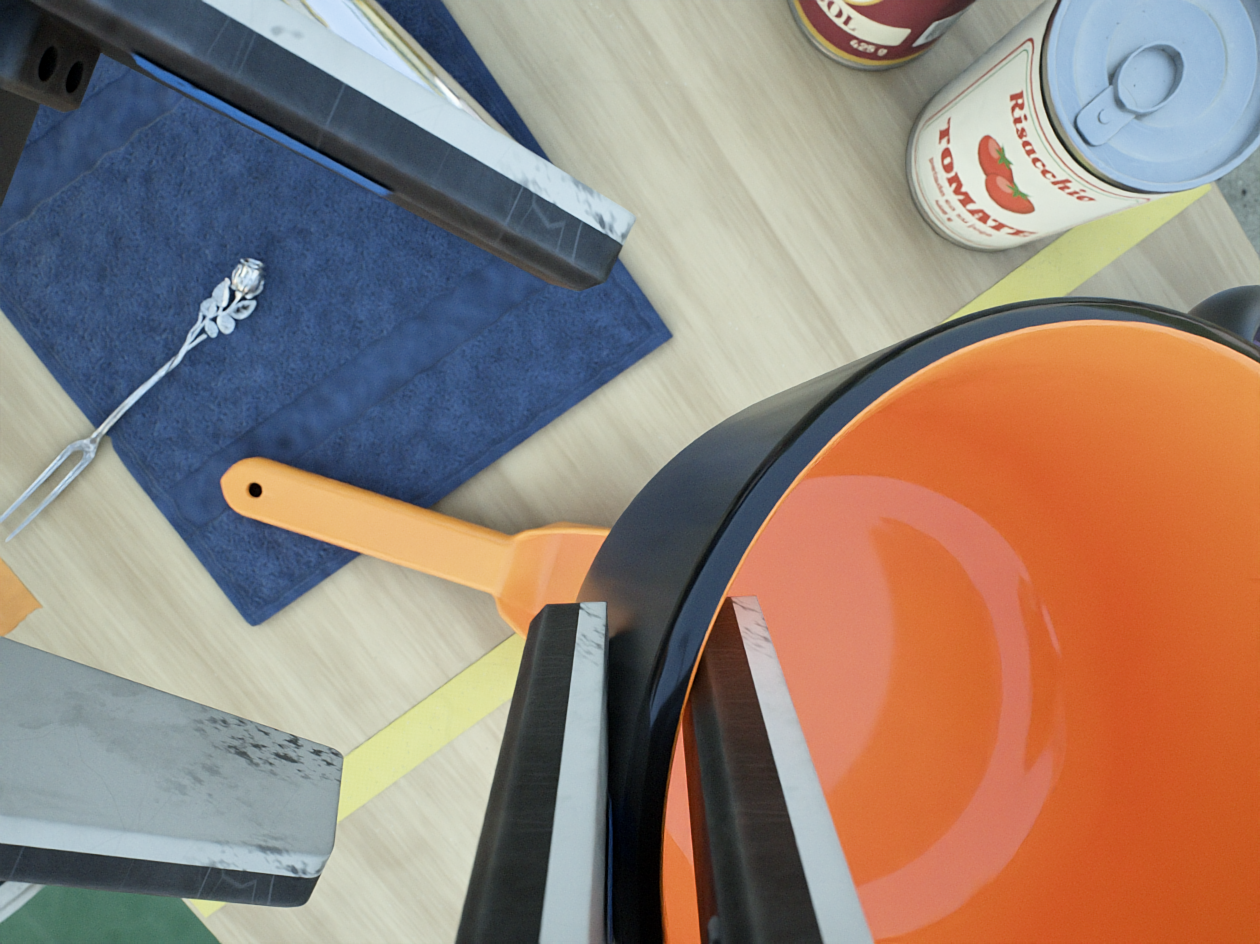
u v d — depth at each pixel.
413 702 0.354
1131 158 0.236
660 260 0.338
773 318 0.343
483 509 0.346
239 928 0.362
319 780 0.099
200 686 0.348
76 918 1.101
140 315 0.325
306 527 0.327
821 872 0.054
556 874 0.055
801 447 0.081
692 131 0.332
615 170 0.333
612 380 0.342
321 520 0.326
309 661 0.349
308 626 0.348
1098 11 0.231
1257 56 0.234
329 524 0.326
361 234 0.326
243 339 0.329
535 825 0.060
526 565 0.338
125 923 1.105
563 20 0.325
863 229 0.340
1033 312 0.090
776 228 0.339
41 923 1.099
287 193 0.323
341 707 0.352
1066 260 0.346
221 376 0.330
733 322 0.342
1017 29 0.258
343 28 0.288
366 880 0.362
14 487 0.335
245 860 0.084
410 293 0.330
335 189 0.324
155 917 1.106
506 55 0.325
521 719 0.072
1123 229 0.345
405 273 0.329
